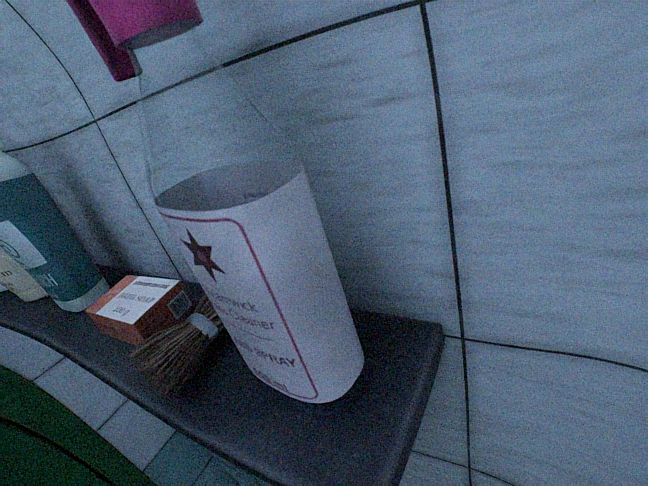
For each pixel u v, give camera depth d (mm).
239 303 150
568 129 132
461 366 242
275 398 202
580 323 177
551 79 125
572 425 222
